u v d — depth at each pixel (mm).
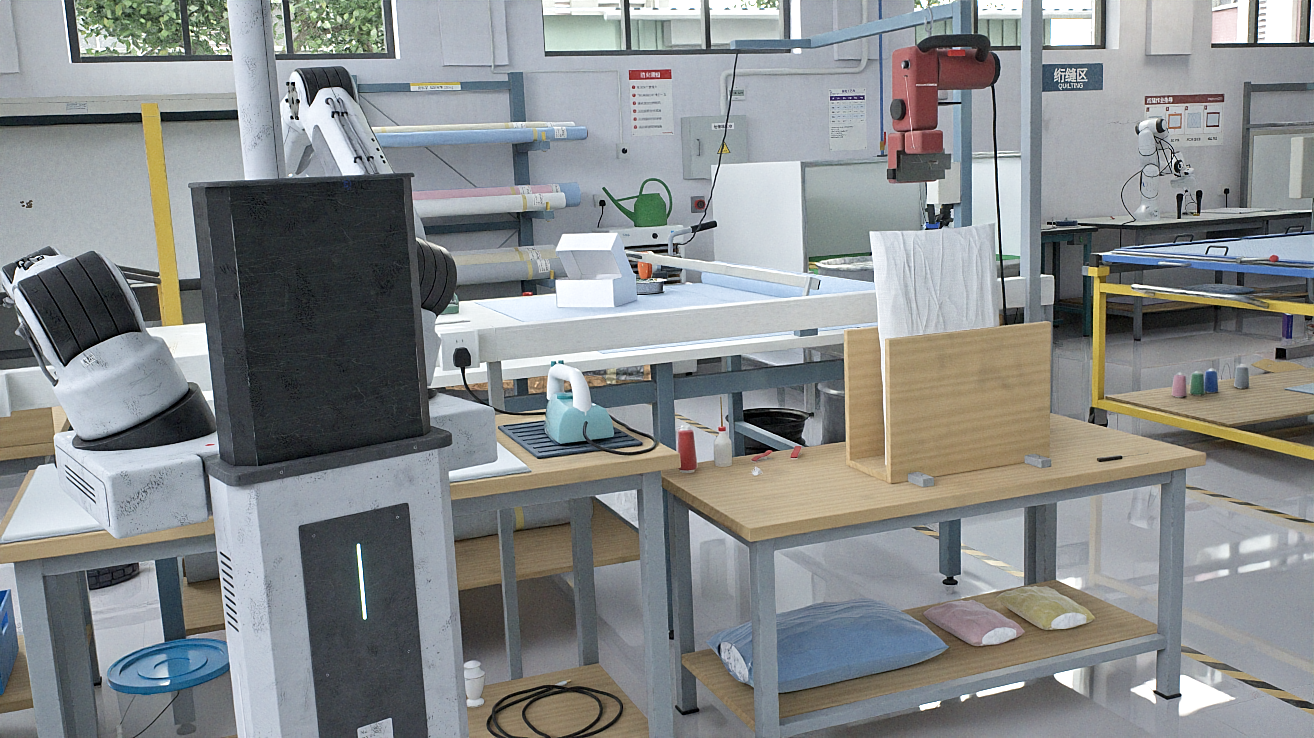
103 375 1495
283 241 1402
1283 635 3319
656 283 4771
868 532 2594
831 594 3793
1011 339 2787
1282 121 9795
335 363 1456
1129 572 3862
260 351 1400
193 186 1395
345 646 1484
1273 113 9749
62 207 6268
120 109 6157
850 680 2791
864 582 3886
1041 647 2924
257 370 1400
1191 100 9425
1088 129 9116
